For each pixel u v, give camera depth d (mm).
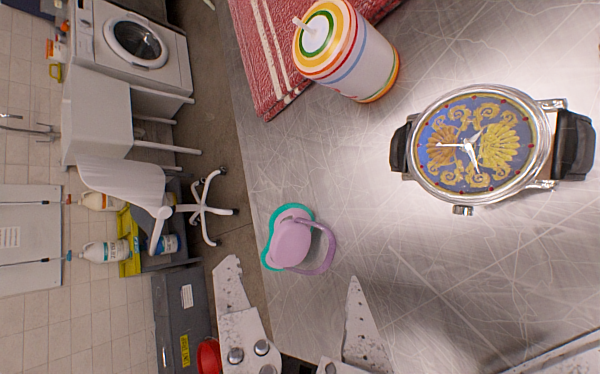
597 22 106
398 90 162
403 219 158
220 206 2012
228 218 1931
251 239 1733
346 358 109
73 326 1760
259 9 245
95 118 1707
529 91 120
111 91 1837
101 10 1977
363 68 139
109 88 1833
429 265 147
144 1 2290
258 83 241
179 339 1881
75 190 1994
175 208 1765
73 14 1824
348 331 122
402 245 158
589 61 107
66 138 1955
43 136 1959
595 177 105
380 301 167
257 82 242
